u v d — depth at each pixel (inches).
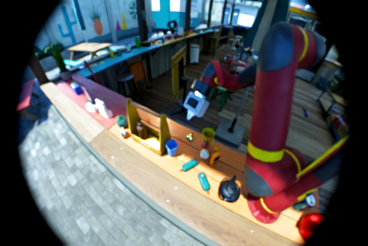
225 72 24.84
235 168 29.76
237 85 24.20
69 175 59.63
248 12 397.53
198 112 25.97
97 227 45.18
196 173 28.72
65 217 45.26
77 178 59.17
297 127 93.82
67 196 51.98
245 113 102.91
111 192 56.81
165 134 28.72
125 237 44.16
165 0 226.97
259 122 12.11
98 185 58.27
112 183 59.84
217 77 24.53
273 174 12.71
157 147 32.87
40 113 93.06
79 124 34.78
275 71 9.92
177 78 77.27
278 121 10.78
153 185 24.51
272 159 12.09
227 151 33.14
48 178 56.35
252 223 19.75
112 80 93.43
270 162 12.28
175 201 22.60
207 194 25.45
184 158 31.35
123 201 54.41
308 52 9.49
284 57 9.10
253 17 399.06
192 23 295.31
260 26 41.99
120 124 35.11
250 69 19.69
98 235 43.15
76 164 64.72
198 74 149.54
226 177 25.96
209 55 205.28
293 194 15.68
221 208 21.84
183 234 46.72
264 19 39.66
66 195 52.21
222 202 24.29
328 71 143.56
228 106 108.35
